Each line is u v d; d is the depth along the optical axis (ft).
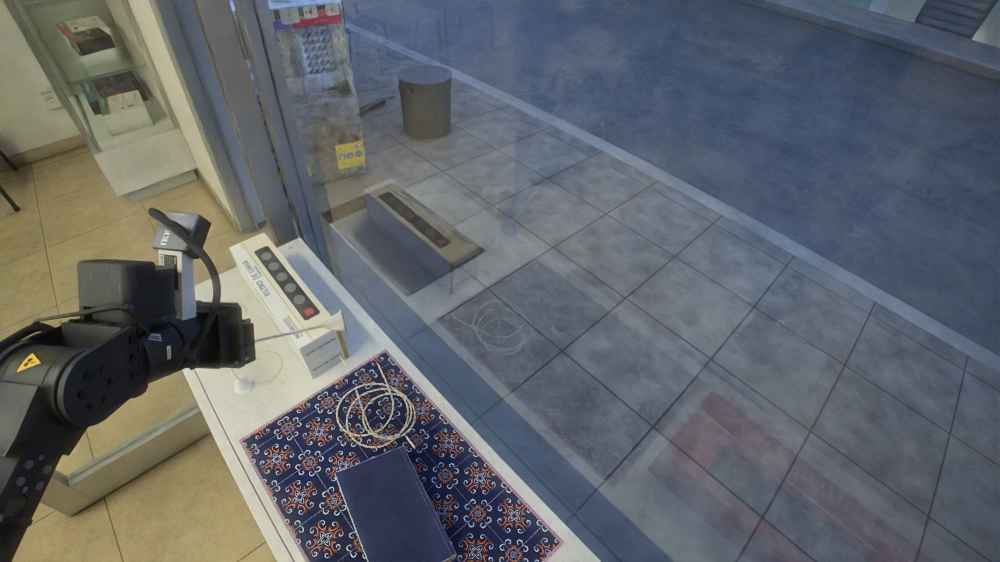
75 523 3.565
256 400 2.464
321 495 2.120
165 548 3.504
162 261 1.373
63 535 3.487
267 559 3.523
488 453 2.330
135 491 3.809
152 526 3.616
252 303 2.970
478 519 2.087
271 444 2.286
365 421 2.417
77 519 3.589
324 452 2.277
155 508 3.723
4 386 0.888
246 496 2.095
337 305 2.999
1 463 0.840
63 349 0.984
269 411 2.422
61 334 1.128
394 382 2.603
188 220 1.388
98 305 1.123
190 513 3.723
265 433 2.326
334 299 3.035
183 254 1.371
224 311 1.506
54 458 0.933
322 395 2.513
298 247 3.389
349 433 2.342
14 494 0.836
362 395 2.515
